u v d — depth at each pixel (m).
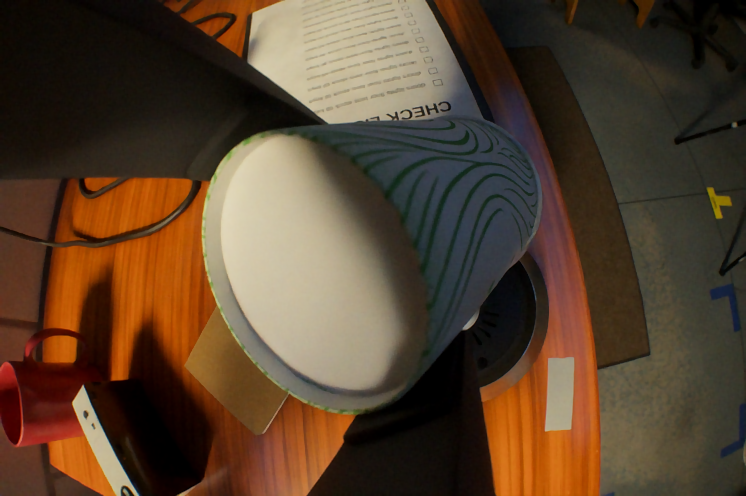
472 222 0.051
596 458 0.147
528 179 0.105
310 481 0.186
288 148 0.050
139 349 0.245
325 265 0.053
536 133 0.213
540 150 0.209
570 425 0.158
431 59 0.246
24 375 0.167
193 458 0.208
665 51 1.067
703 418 0.686
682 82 1.009
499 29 1.311
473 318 0.171
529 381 0.173
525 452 0.161
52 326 0.291
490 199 0.062
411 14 0.268
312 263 0.054
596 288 0.935
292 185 0.052
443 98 0.233
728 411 0.650
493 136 0.101
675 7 1.034
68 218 0.331
